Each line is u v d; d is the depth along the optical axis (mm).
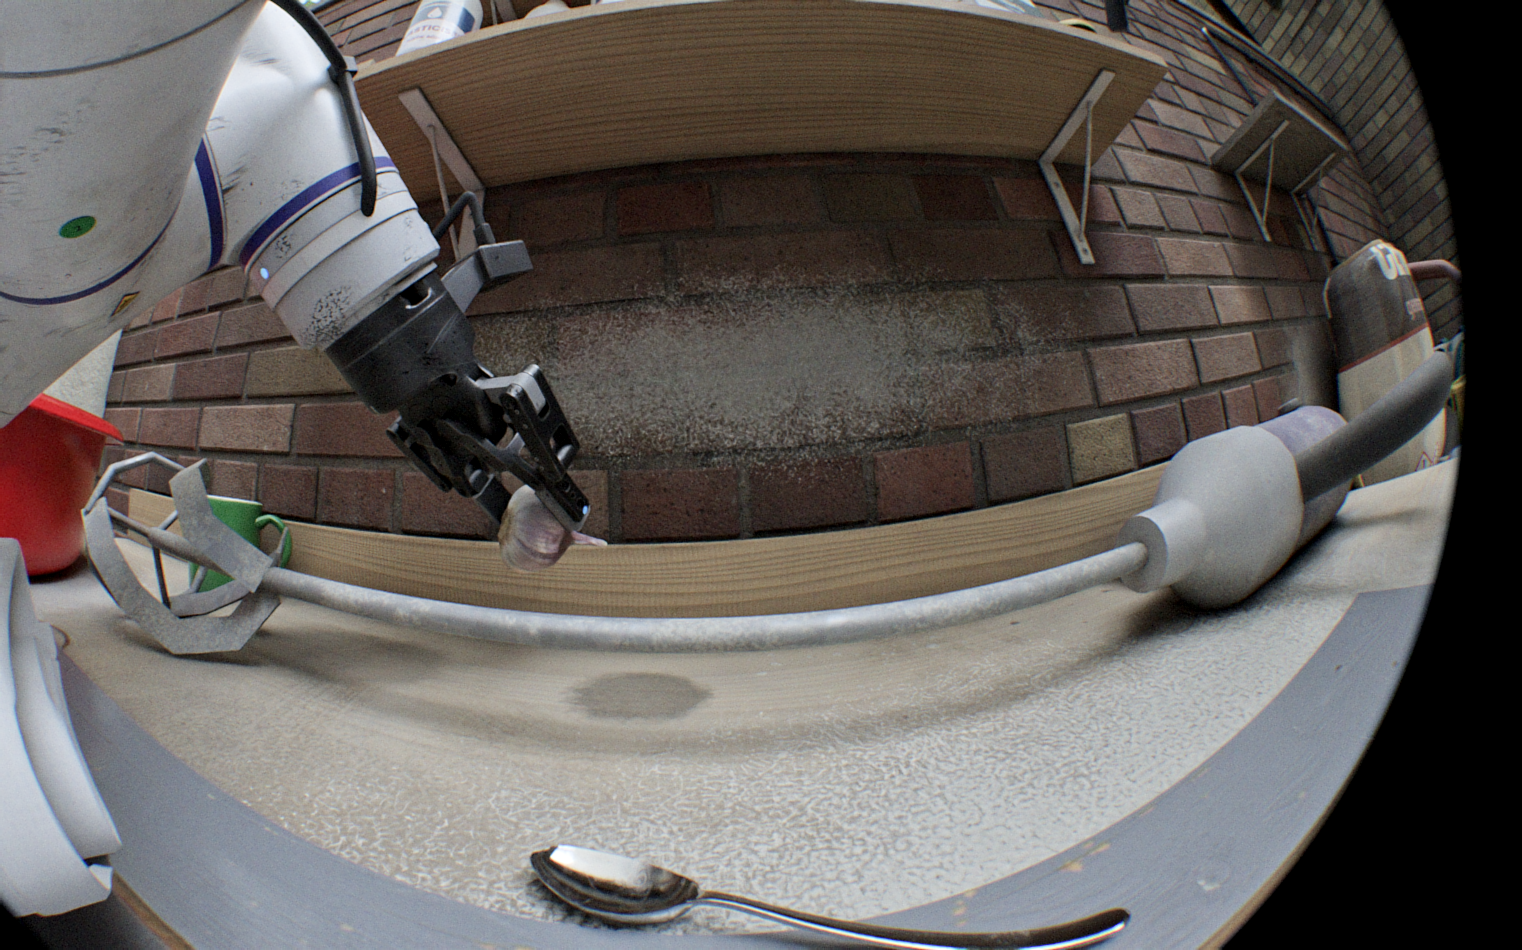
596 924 60
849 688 201
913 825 80
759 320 438
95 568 163
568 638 168
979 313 403
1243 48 463
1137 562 130
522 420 227
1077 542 287
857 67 364
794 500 384
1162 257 379
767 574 333
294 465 472
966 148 447
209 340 555
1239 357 309
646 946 51
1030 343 387
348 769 116
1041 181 435
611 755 155
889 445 387
